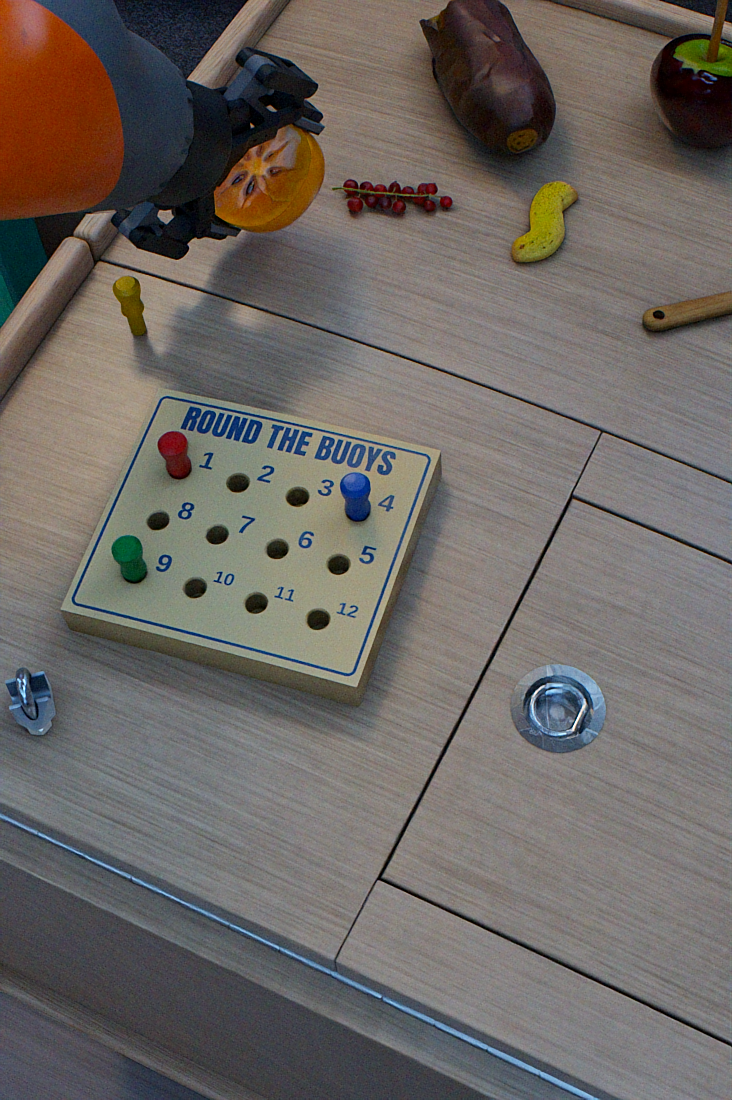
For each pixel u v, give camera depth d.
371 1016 0.849
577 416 0.903
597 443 0.896
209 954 0.874
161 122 0.741
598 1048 0.798
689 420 0.890
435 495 0.903
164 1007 1.079
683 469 0.881
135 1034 1.246
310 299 0.959
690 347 0.904
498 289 0.938
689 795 0.827
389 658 0.879
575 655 0.860
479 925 0.832
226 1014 0.989
